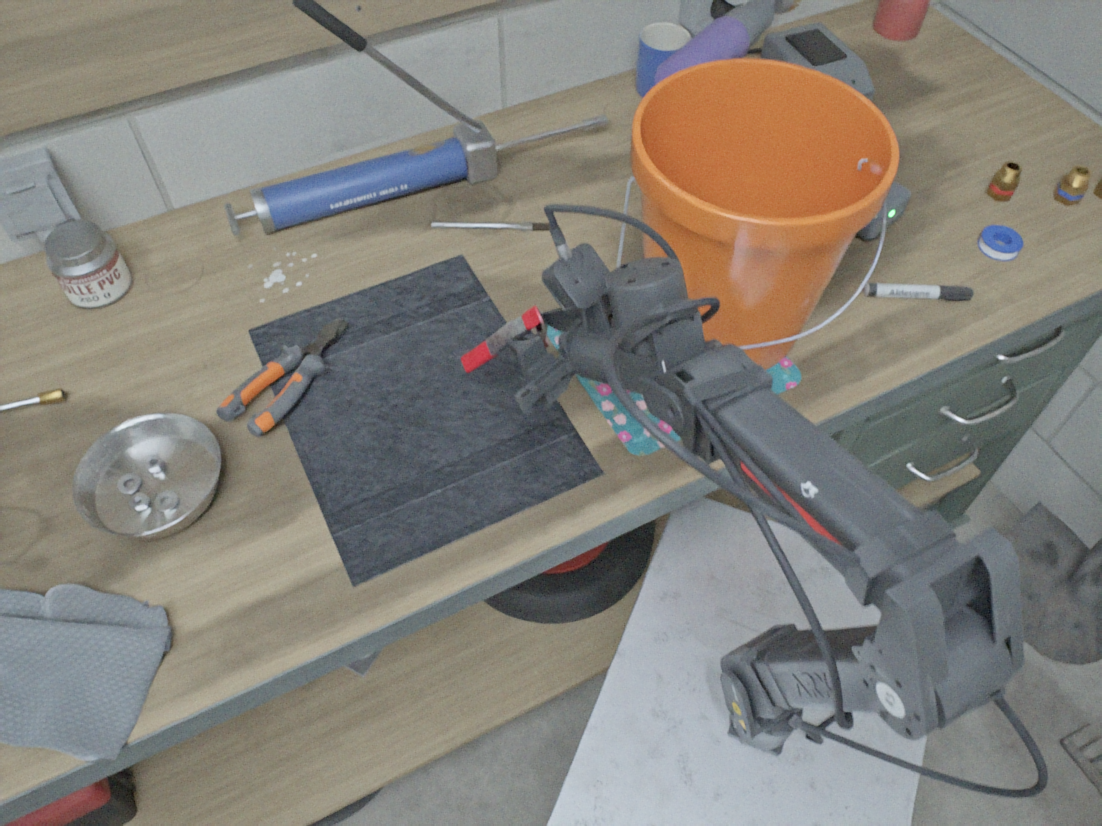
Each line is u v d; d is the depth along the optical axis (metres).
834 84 0.920
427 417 0.998
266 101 1.159
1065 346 1.403
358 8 1.101
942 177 1.259
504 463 0.962
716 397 0.637
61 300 1.105
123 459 0.952
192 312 1.094
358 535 0.909
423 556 0.900
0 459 0.965
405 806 1.597
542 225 1.180
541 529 0.920
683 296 0.701
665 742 0.870
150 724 0.799
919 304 1.112
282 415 0.975
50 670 0.813
